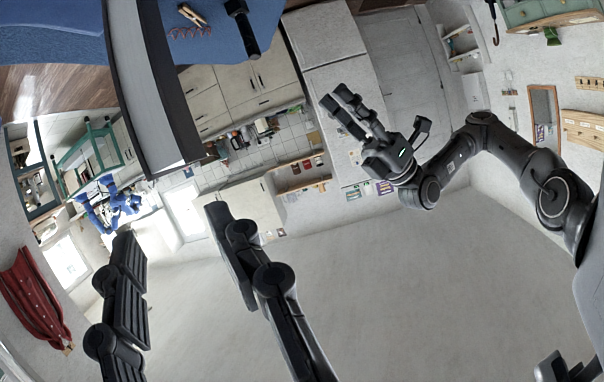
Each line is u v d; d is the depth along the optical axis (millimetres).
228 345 1540
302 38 1565
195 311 2092
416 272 1629
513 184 1537
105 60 216
